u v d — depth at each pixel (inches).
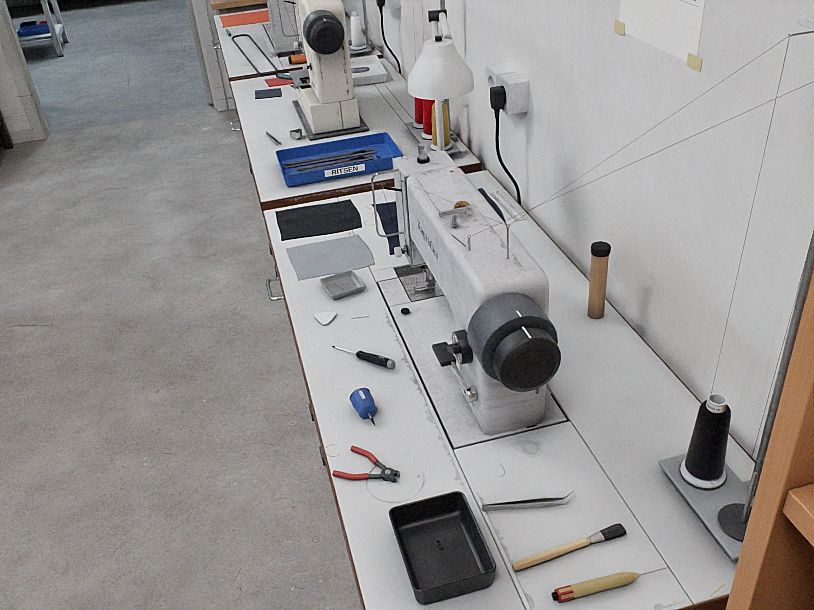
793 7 32.45
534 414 43.66
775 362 38.48
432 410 45.83
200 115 183.76
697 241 43.02
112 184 153.26
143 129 178.65
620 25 46.21
